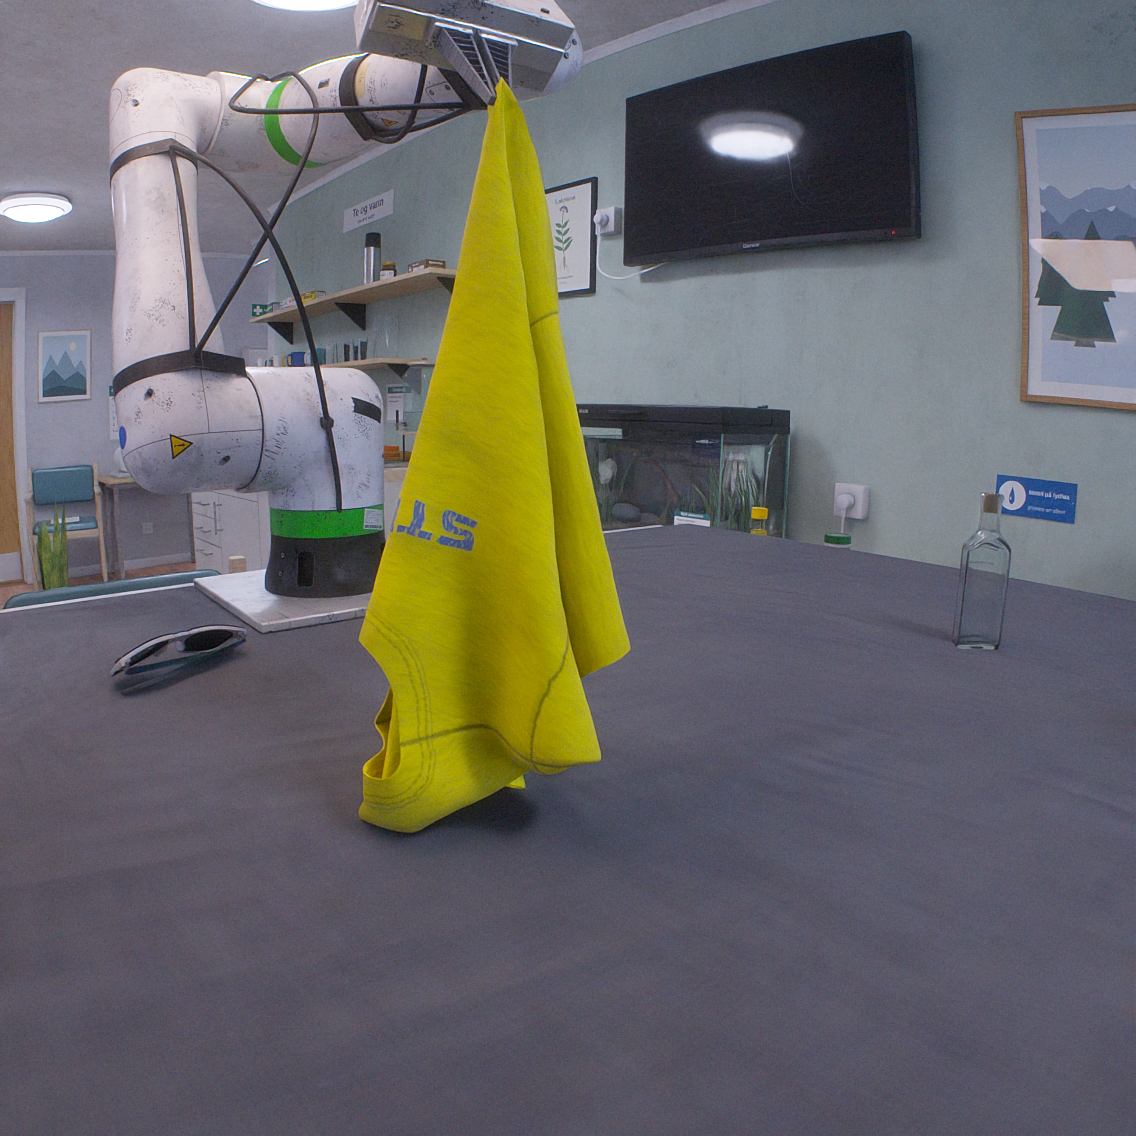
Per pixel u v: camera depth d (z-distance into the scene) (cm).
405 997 27.6
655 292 239.1
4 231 385.8
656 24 215.9
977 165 161.9
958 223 168.9
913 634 79.5
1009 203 158.6
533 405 36.7
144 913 30.5
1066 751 49.5
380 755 40.3
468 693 40.3
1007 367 167.5
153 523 556.5
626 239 234.2
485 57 39.2
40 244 434.5
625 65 231.8
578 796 45.0
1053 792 43.7
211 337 73.6
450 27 39.1
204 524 409.5
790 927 32.5
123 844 35.9
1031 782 45.3
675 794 45.3
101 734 49.0
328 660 67.9
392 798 37.6
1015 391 167.1
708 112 204.8
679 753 51.0
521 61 43.3
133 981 25.9
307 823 40.3
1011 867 36.0
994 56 151.0
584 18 212.9
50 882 31.3
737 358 221.7
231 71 231.4
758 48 196.7
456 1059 24.5
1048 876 34.7
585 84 245.4
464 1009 27.2
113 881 32.5
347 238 370.6
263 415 76.2
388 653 37.8
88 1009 23.7
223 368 74.2
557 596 37.3
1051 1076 21.7
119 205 70.5
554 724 36.9
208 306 74.2
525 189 37.0
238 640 68.2
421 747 38.6
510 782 41.3
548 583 36.8
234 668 64.6
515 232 36.5
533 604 36.5
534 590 36.4
